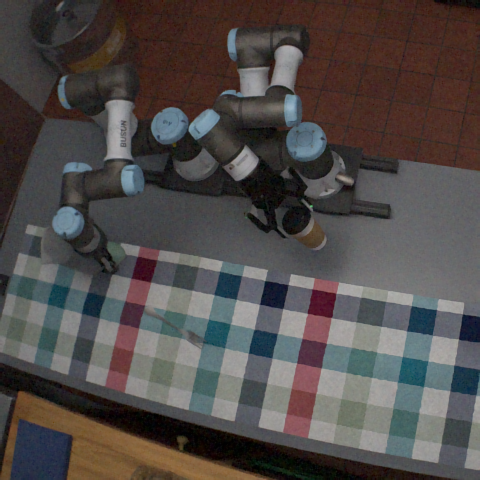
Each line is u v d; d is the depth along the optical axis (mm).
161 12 2637
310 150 1280
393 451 1302
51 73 2526
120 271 1481
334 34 2511
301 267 1453
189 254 1485
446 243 1446
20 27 2234
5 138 2235
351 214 1486
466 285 1410
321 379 1363
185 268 1471
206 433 1861
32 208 1565
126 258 1491
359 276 1436
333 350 1381
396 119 2360
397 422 1321
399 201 1487
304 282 1438
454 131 2326
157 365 1398
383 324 1393
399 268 1435
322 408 1343
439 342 1371
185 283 1459
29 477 1141
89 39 2216
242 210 1511
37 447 1162
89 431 1179
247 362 1387
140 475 1086
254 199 1159
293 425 1335
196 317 1430
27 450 1161
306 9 2566
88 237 1138
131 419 1641
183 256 1481
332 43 2497
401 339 1379
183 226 1510
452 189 1487
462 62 2422
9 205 2341
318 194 1440
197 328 1420
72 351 1423
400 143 2326
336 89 2423
